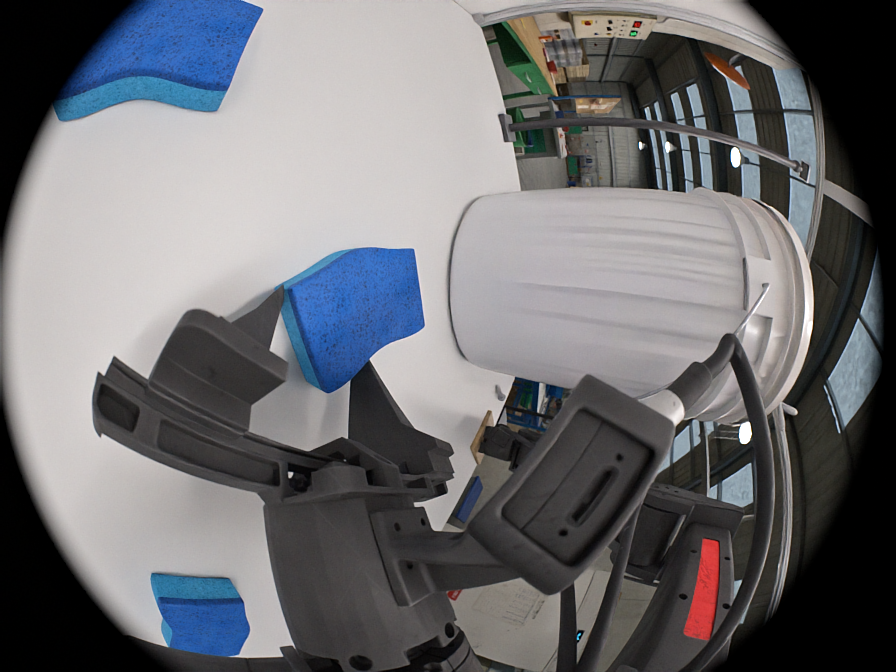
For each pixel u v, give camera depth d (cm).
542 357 24.0
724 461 270.3
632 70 597.5
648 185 1165.7
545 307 21.5
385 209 18.3
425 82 18.9
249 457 5.3
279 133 9.8
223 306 9.6
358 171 15.4
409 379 23.9
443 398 30.3
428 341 25.9
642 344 17.1
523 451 38.2
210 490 8.2
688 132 20.5
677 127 21.3
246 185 9.3
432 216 23.7
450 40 20.5
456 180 26.7
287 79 8.6
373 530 5.2
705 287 12.7
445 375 30.0
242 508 9.7
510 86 292.3
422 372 25.7
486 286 24.4
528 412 298.0
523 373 28.2
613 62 569.9
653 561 9.8
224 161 7.8
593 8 14.1
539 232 21.6
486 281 24.3
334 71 10.9
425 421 27.4
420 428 26.6
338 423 16.8
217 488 8.6
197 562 5.5
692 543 6.4
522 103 355.2
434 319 26.4
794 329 6.3
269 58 6.9
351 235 16.1
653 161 1014.8
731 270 11.1
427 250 23.8
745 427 186.8
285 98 9.2
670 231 14.8
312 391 14.8
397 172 18.6
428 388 27.1
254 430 11.2
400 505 6.5
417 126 19.5
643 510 13.3
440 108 21.9
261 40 5.8
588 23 57.3
